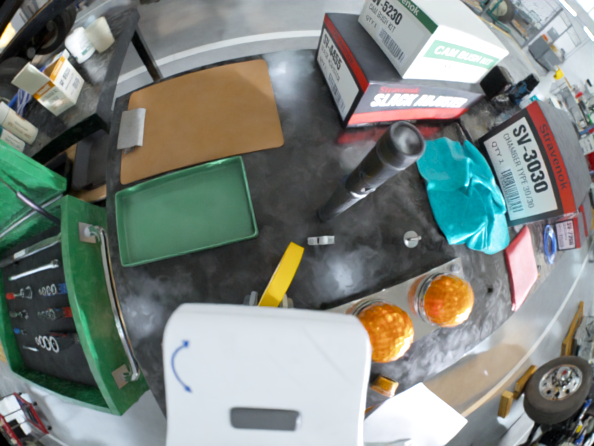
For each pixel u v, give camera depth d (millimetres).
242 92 387
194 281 326
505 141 360
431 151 412
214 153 361
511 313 379
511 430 1156
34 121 373
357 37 290
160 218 333
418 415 361
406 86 285
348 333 62
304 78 411
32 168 205
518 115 298
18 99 341
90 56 441
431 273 341
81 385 306
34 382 188
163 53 1476
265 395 52
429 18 175
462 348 352
